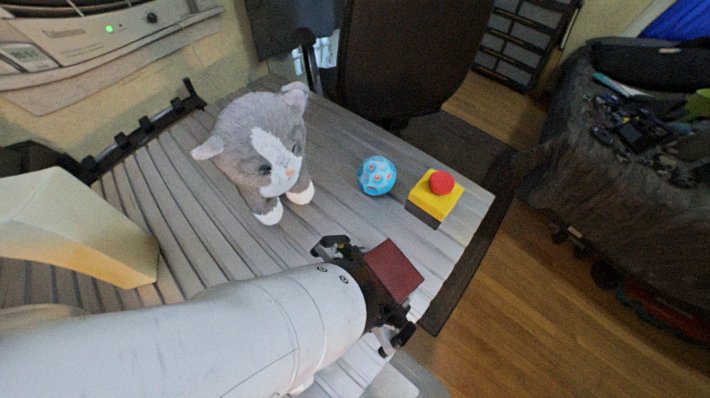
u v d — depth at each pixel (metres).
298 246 0.382
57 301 0.301
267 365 0.087
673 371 0.762
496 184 1.350
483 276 1.042
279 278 0.136
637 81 1.038
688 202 0.565
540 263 1.068
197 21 0.839
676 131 0.656
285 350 0.099
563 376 0.765
